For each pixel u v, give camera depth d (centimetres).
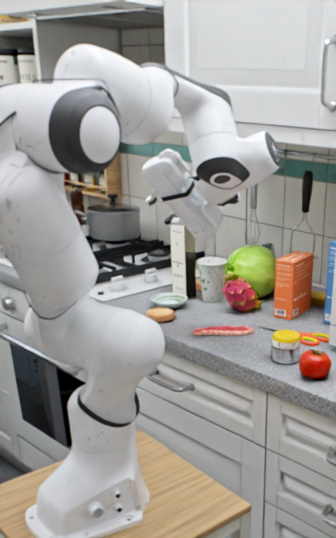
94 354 92.5
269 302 166.6
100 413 99.0
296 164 173.6
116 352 91.1
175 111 153.9
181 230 156.9
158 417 156.4
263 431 132.4
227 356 131.7
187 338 140.0
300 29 124.4
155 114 89.0
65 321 93.6
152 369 95.5
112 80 81.0
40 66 183.7
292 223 181.5
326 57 118.4
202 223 131.3
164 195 127.1
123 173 222.8
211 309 159.1
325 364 120.8
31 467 219.9
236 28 134.2
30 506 110.5
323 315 159.0
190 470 123.8
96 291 166.5
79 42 190.9
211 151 108.1
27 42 220.6
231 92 140.8
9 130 75.5
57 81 79.8
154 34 191.2
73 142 72.7
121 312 93.7
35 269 81.7
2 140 76.9
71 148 73.1
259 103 136.9
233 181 114.2
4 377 209.4
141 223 225.5
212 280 160.3
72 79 76.9
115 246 208.8
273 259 165.7
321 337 144.6
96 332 91.9
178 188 125.5
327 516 129.0
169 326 146.4
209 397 141.0
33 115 73.3
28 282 84.0
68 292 85.6
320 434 122.8
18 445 221.0
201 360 135.8
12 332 193.4
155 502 113.6
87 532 103.6
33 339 97.6
